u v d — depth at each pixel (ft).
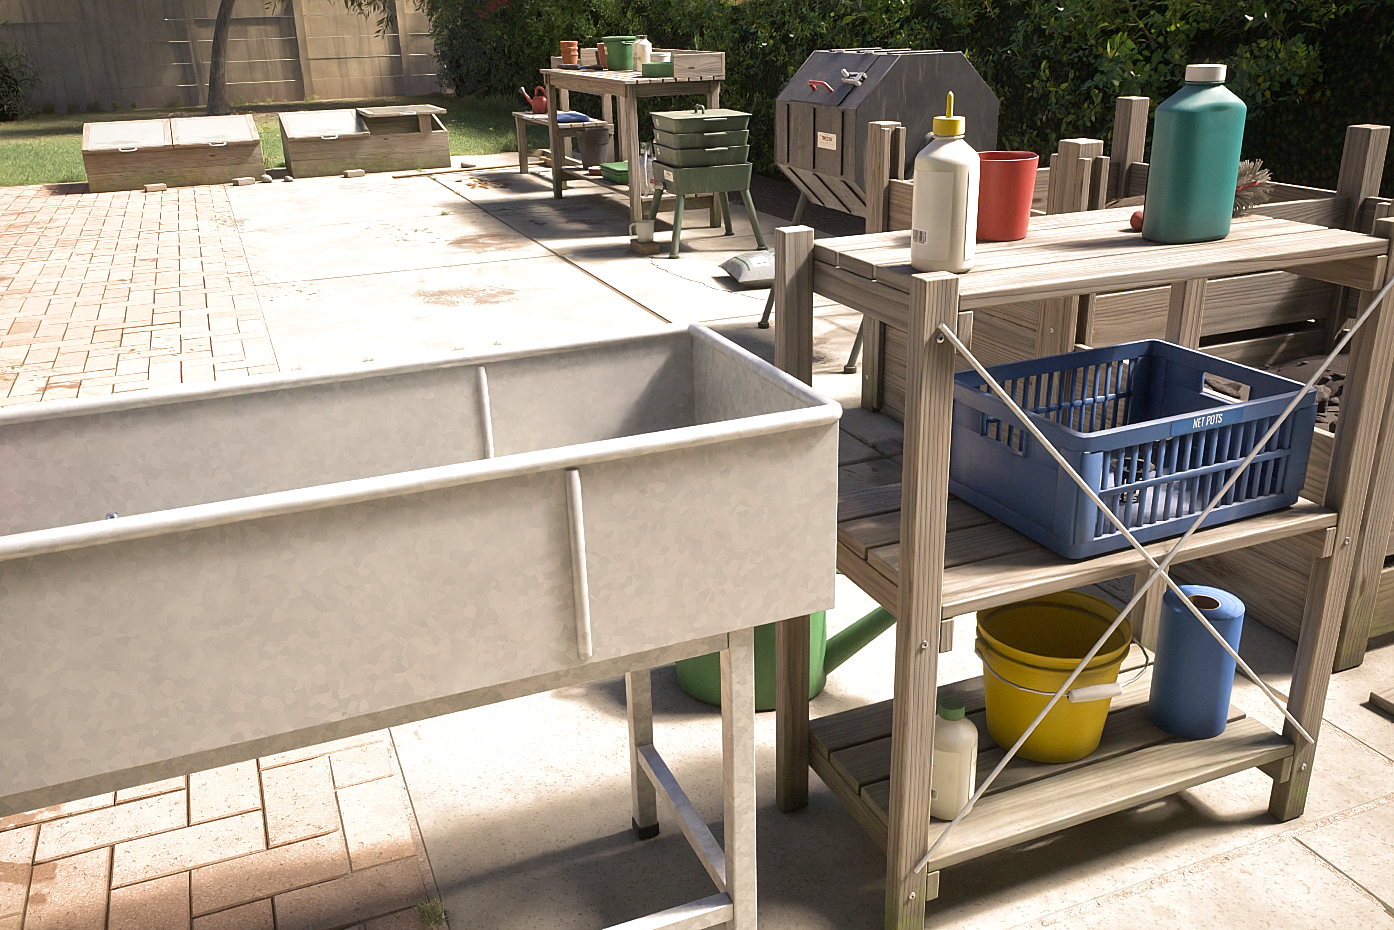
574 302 16.836
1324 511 5.292
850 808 5.639
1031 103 18.804
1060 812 5.290
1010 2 18.720
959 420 5.390
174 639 3.449
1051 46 18.346
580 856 5.802
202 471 4.593
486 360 4.865
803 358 5.202
